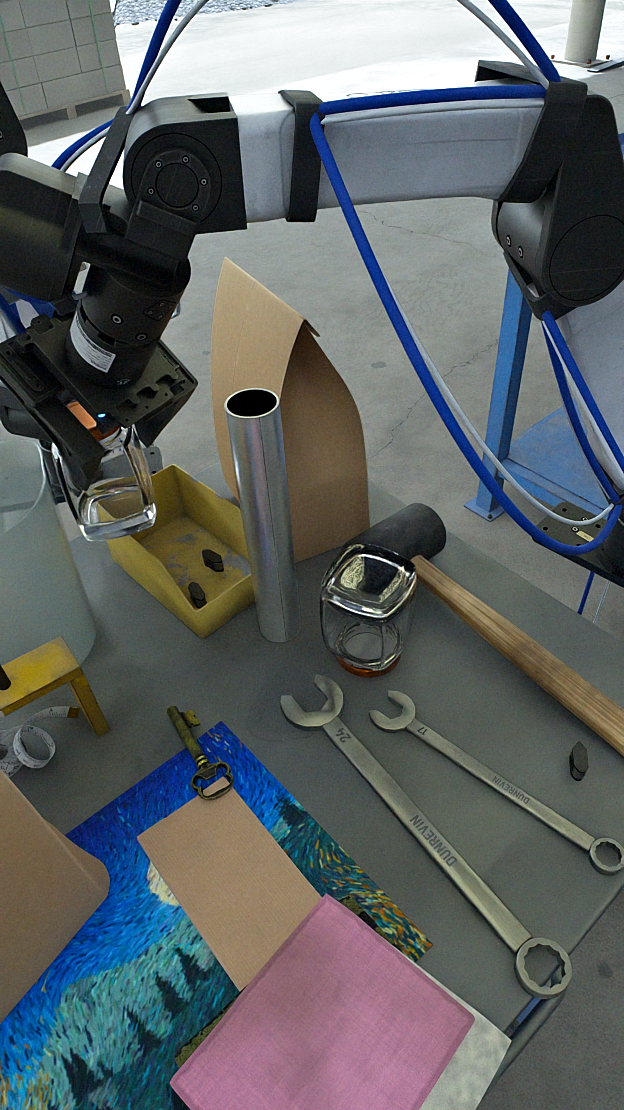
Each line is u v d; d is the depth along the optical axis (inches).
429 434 91.91
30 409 20.11
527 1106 41.97
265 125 14.40
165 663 26.15
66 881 18.30
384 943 18.50
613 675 24.77
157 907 19.90
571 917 19.19
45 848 17.25
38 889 17.49
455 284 123.38
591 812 21.29
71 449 19.52
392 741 23.40
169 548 30.30
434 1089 16.19
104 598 28.63
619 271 17.47
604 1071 42.99
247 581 27.00
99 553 30.53
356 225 14.20
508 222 18.54
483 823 21.25
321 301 121.01
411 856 20.66
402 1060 16.57
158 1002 18.16
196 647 26.61
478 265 128.71
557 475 73.37
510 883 19.95
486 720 23.77
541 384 99.18
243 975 18.41
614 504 23.62
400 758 22.94
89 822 21.81
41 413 19.43
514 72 15.22
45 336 19.23
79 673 21.82
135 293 16.16
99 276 16.30
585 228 16.54
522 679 24.86
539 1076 43.05
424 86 236.60
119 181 176.26
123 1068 17.12
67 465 21.95
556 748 22.89
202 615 26.05
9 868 16.45
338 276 127.99
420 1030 16.99
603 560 27.86
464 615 25.70
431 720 23.89
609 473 24.04
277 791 22.27
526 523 16.14
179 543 30.49
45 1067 17.17
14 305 25.09
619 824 20.97
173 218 14.83
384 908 19.60
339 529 29.36
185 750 23.46
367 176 15.71
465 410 95.43
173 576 29.10
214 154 14.53
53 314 19.55
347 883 20.14
